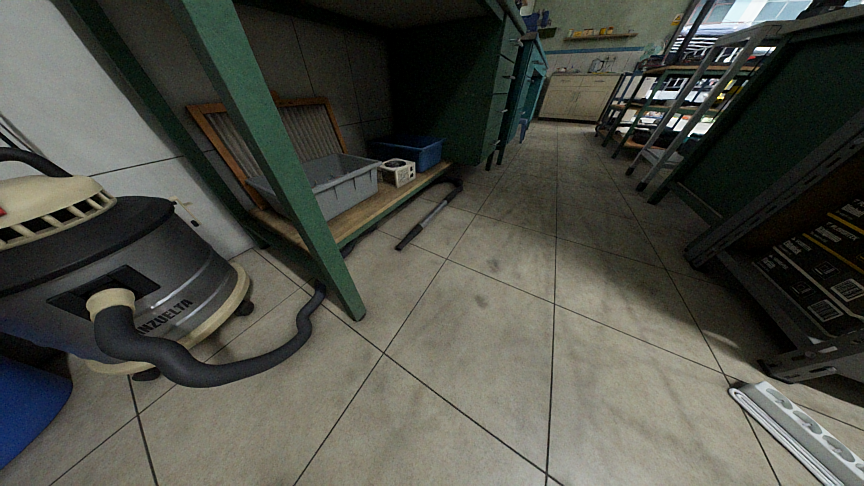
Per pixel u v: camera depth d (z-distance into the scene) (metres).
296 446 0.340
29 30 0.309
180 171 0.547
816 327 0.390
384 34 0.929
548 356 0.462
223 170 0.631
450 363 0.452
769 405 0.352
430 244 0.802
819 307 0.397
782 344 0.464
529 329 0.516
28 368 0.343
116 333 0.246
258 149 0.214
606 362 0.448
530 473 0.315
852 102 0.444
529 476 0.312
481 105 0.945
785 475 0.293
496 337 0.500
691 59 2.075
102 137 0.418
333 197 0.624
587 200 1.118
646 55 2.959
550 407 0.386
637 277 0.655
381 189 0.852
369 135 1.138
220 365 0.311
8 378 0.308
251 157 0.652
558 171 1.517
